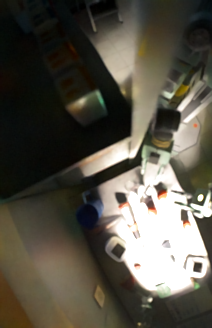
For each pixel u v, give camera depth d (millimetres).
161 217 750
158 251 742
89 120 332
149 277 740
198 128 1293
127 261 764
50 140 365
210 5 1441
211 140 1507
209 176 1496
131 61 1686
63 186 750
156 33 69
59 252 527
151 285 735
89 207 806
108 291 697
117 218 784
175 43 81
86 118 315
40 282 363
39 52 389
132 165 1633
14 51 408
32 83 384
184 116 1191
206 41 322
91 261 718
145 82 122
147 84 127
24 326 233
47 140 366
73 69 261
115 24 1747
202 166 1514
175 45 84
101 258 787
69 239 639
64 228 647
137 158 1628
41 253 438
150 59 92
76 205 822
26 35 405
